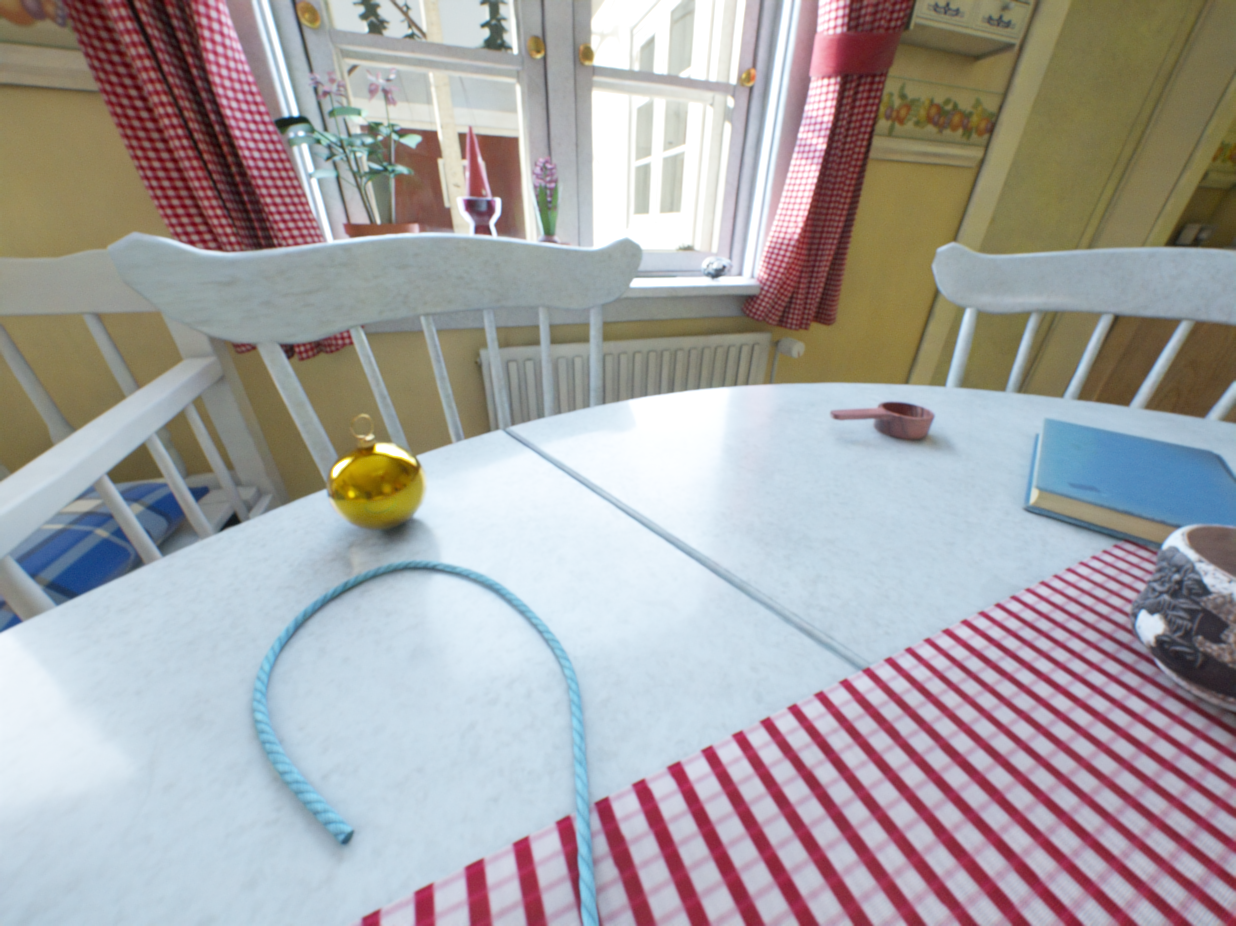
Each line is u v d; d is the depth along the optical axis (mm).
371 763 169
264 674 197
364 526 277
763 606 244
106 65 613
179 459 834
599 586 255
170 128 638
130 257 364
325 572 261
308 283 469
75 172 716
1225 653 178
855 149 1018
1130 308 668
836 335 1379
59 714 184
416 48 823
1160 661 202
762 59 1005
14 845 145
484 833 150
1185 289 636
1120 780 167
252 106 681
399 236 532
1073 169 1581
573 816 153
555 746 176
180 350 744
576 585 255
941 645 220
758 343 1228
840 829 151
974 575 269
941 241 1343
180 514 708
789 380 1400
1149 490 319
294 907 133
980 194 1285
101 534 599
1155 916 134
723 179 1116
